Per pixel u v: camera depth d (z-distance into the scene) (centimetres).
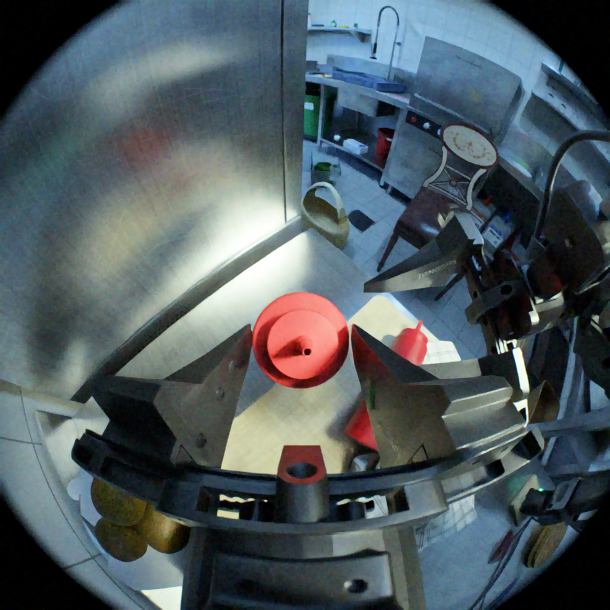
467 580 12.2
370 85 123.3
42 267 13.4
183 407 5.9
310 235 44.9
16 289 10.9
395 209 179.4
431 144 120.9
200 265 34.5
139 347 35.4
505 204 150.7
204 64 12.2
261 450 27.8
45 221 11.3
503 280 11.7
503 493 21.9
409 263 13.6
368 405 10.0
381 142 173.2
